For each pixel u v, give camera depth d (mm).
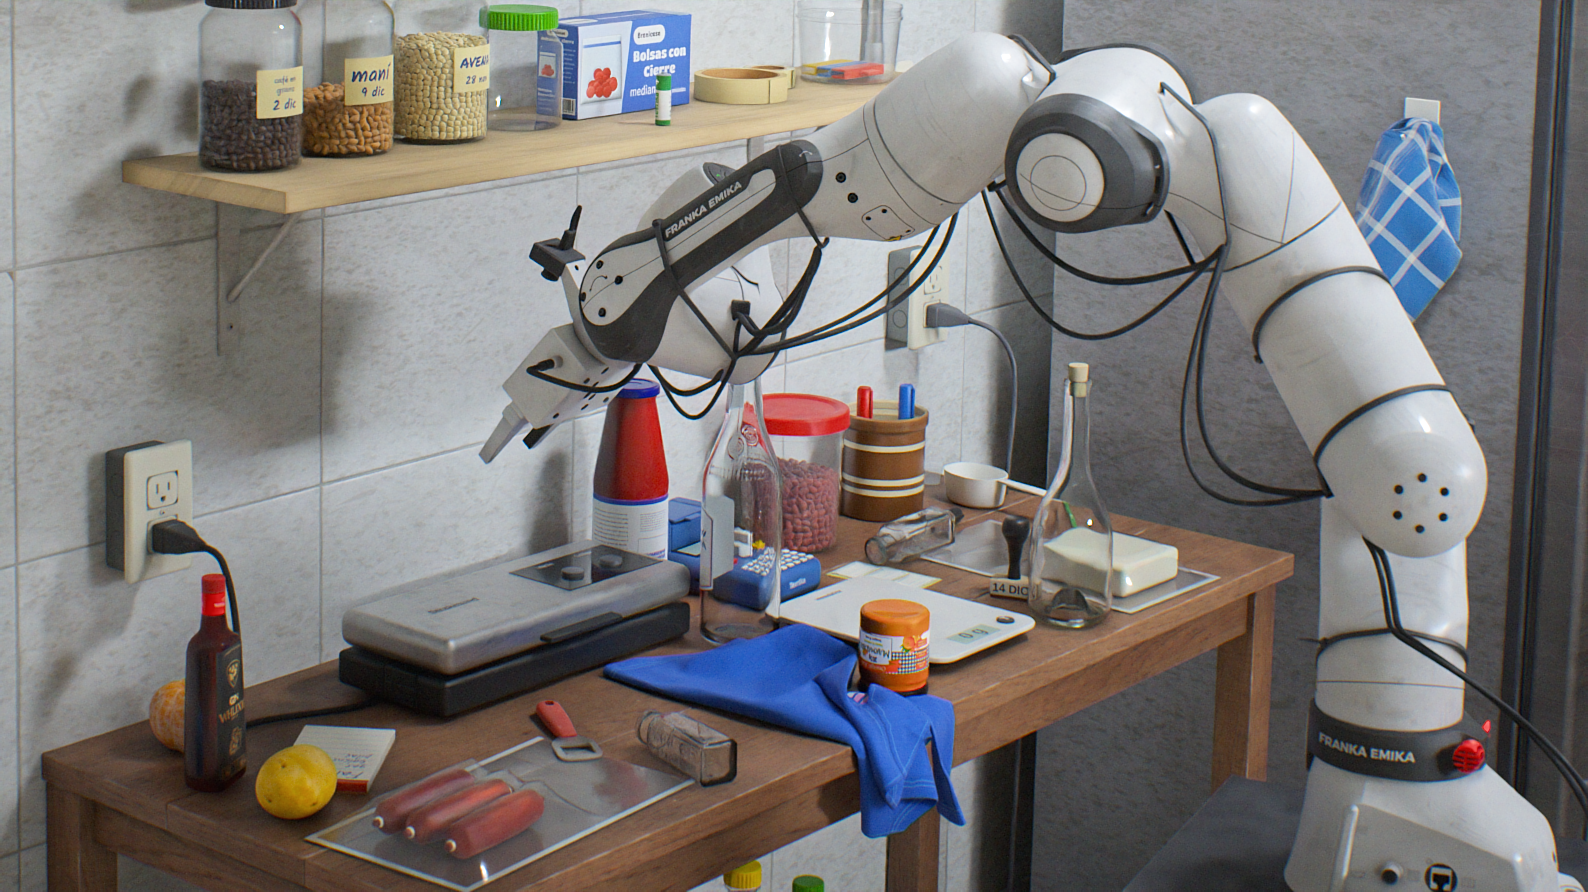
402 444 2864
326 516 2795
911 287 2488
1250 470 3378
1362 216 3192
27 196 2492
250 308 2697
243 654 2729
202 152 2538
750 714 2672
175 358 2634
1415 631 2193
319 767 2414
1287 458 3346
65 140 2518
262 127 2516
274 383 2728
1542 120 3117
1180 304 3422
